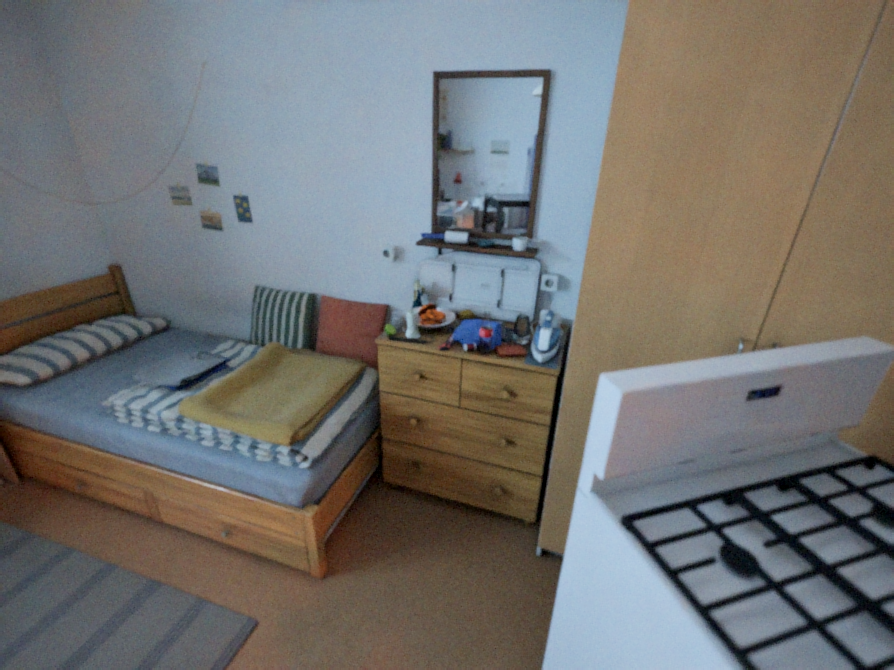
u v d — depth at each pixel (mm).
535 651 1510
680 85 1060
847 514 899
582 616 1037
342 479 1770
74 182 2515
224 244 2445
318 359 2085
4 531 1900
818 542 877
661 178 1147
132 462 1832
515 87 1676
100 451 1887
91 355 2297
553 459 1608
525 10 1582
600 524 924
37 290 2427
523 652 1506
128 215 2586
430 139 1864
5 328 2281
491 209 1887
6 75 2180
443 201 1940
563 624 1134
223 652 1479
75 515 1989
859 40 939
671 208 1167
